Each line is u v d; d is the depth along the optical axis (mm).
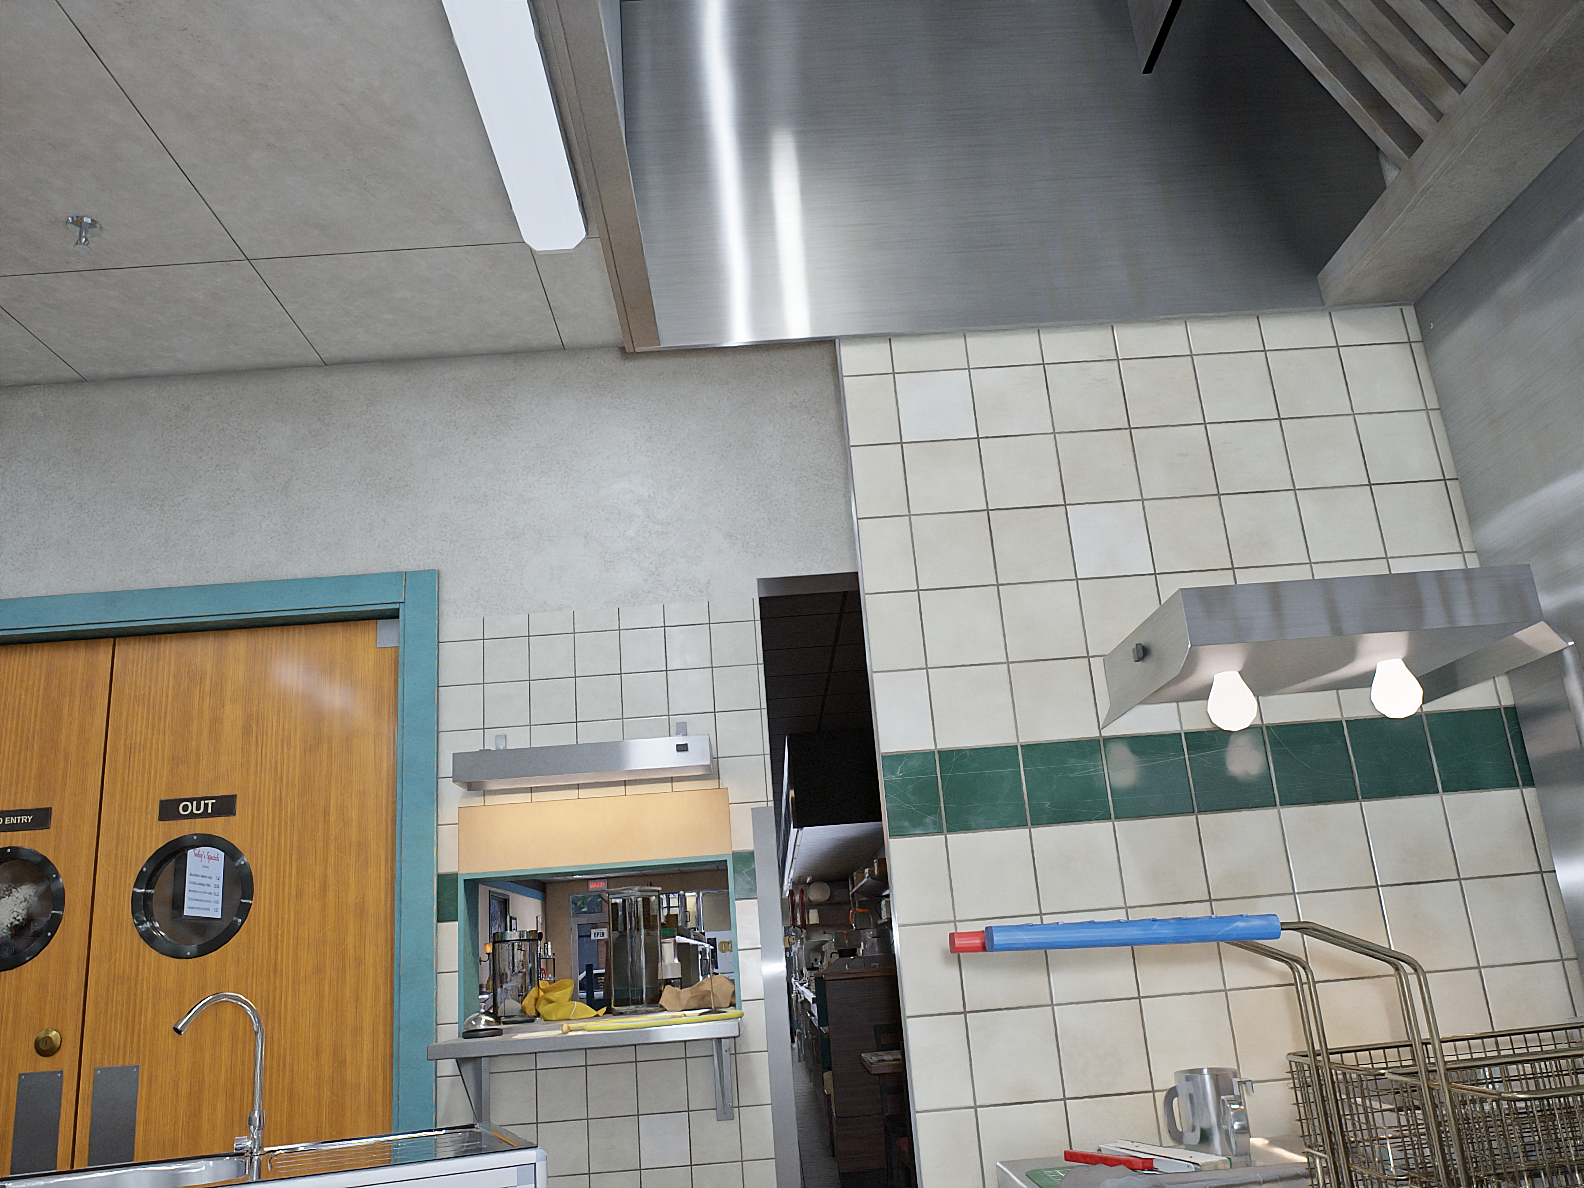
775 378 3094
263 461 3011
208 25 1980
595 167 1319
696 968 13430
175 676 2903
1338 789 1557
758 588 3012
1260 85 1855
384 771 2843
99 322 2810
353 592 2896
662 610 2911
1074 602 1626
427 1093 2573
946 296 1740
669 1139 2569
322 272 2690
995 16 1886
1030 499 1669
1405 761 1568
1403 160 1534
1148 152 1816
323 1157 1931
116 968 2706
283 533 2956
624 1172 2549
